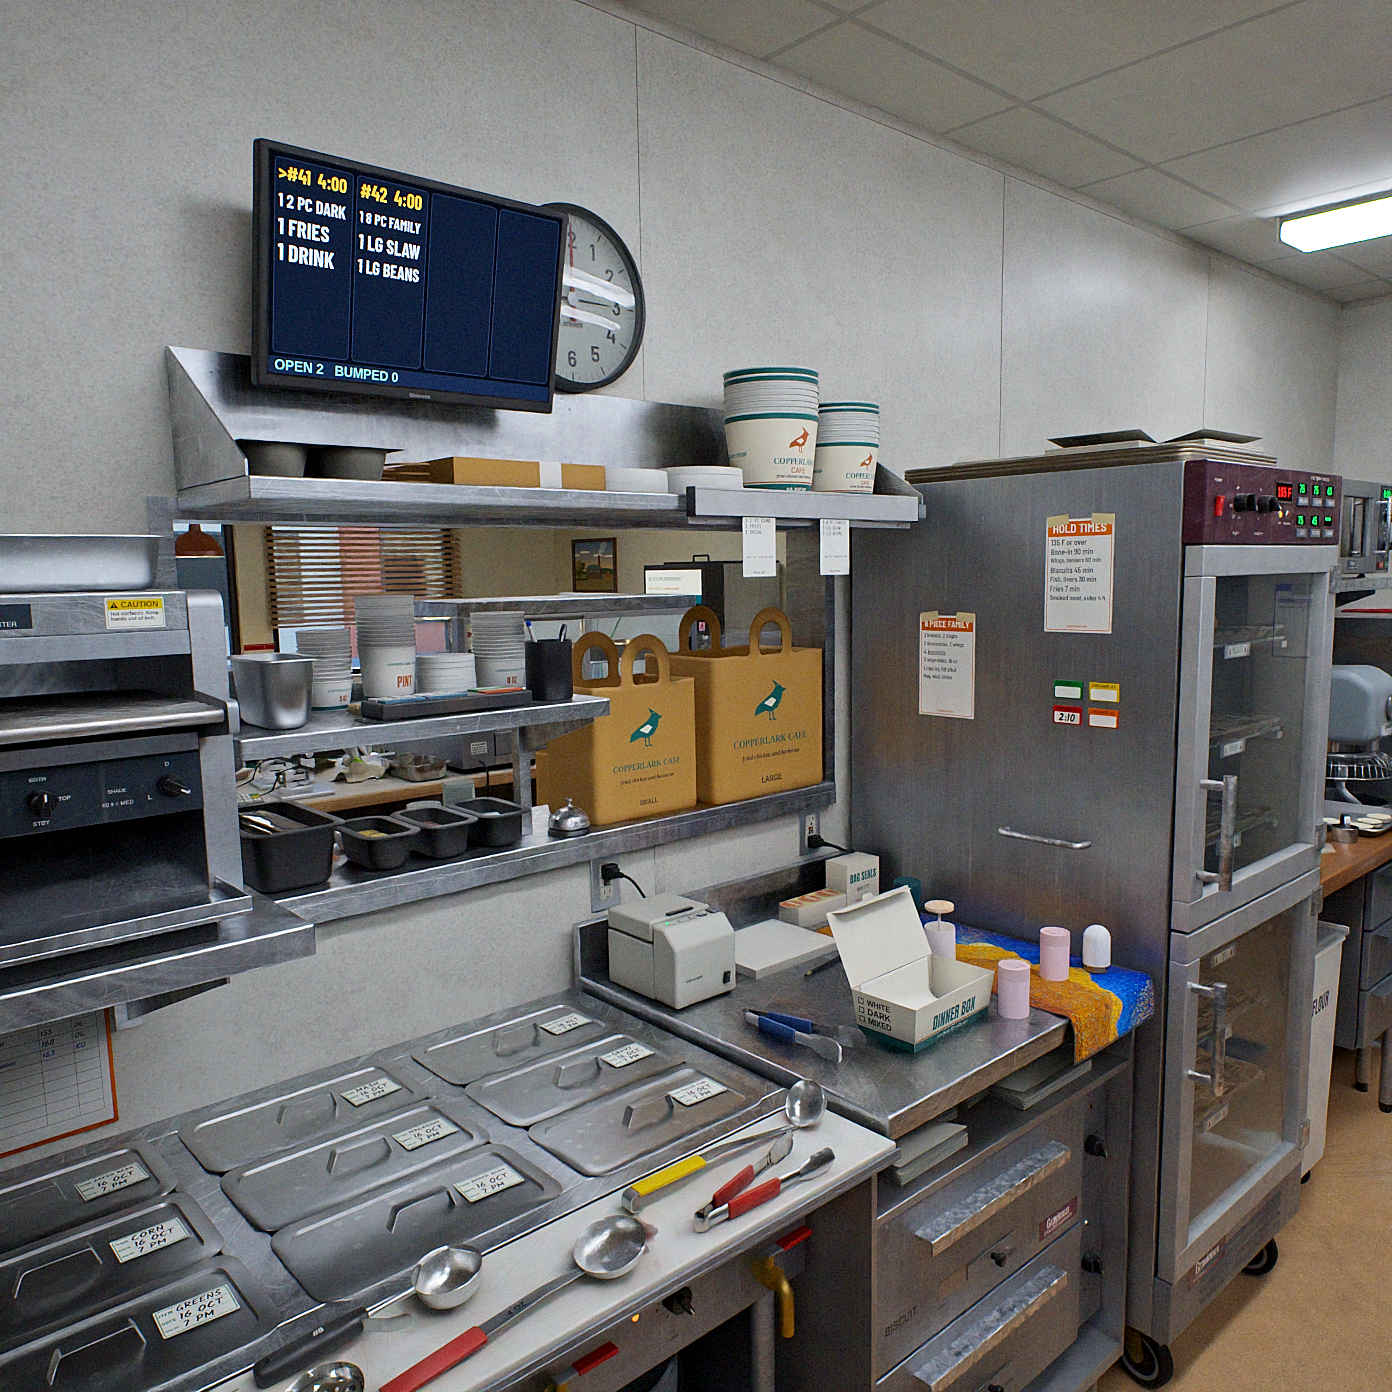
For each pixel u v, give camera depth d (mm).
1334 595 2343
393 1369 1082
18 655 1134
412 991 1879
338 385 1605
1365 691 3399
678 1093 1637
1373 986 3031
